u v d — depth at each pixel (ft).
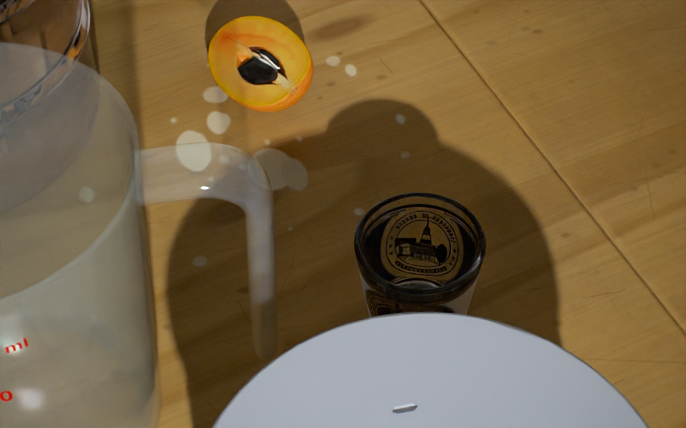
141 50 2.288
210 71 2.252
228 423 1.454
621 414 1.450
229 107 2.198
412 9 2.338
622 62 2.244
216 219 2.049
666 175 2.084
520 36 2.289
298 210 2.056
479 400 1.465
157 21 2.333
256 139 2.152
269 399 1.472
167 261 2.000
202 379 1.867
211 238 2.026
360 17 2.328
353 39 2.294
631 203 2.050
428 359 1.500
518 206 2.052
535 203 2.055
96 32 2.319
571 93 2.201
